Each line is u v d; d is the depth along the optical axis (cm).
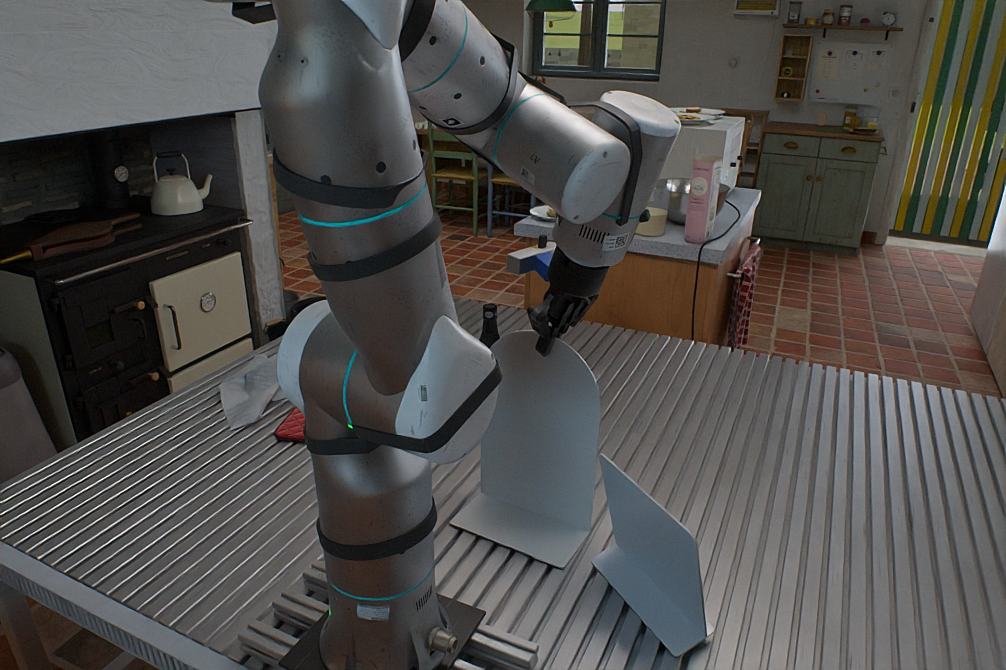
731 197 256.1
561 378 101.1
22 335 217.6
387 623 75.9
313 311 69.2
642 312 210.9
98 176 265.0
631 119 74.7
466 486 119.5
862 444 133.3
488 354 65.0
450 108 67.1
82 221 251.5
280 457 126.6
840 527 110.4
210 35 234.3
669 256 199.5
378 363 58.7
